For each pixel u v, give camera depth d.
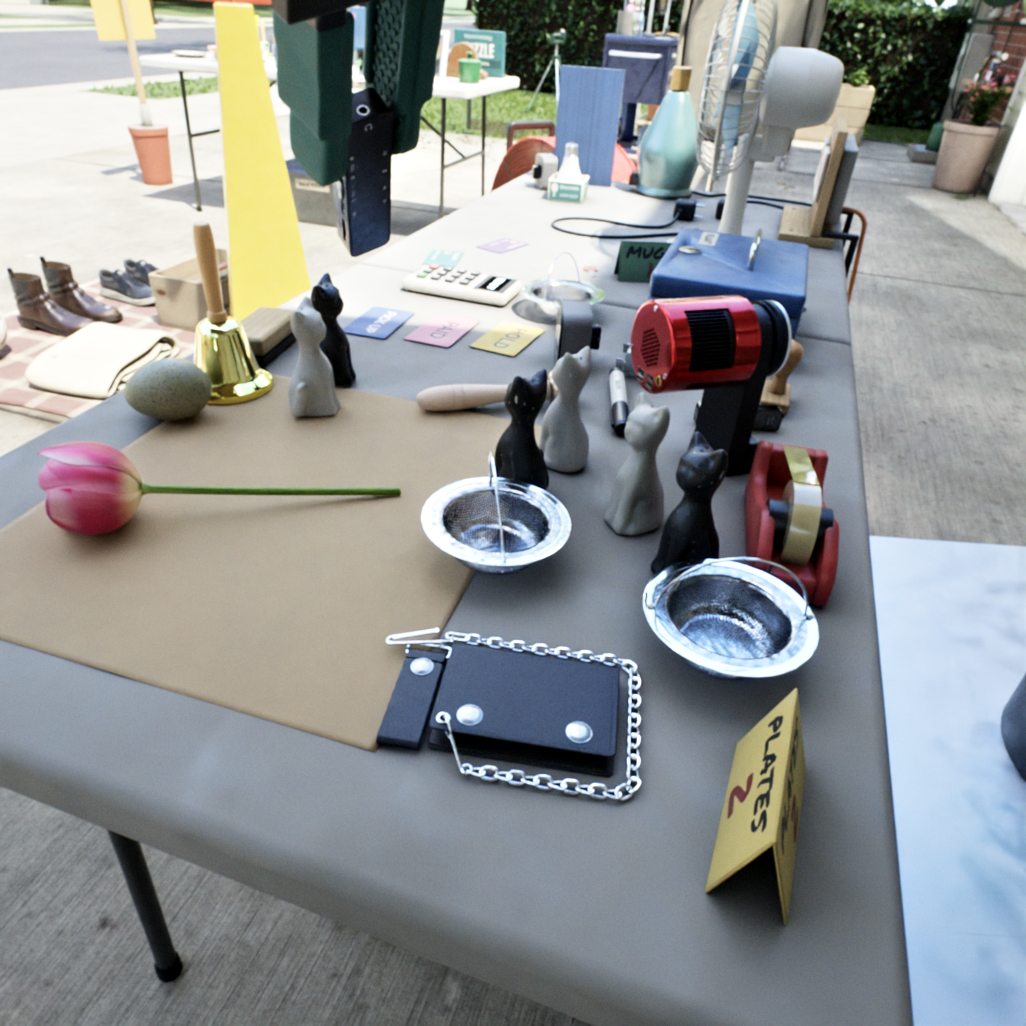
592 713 0.444
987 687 0.604
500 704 0.445
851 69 9.183
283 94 0.297
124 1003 0.974
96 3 4.080
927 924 0.443
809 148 7.450
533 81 10.366
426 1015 0.981
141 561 0.556
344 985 1.005
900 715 0.575
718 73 2.722
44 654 0.476
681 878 0.377
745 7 1.007
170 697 0.454
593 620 0.530
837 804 0.417
